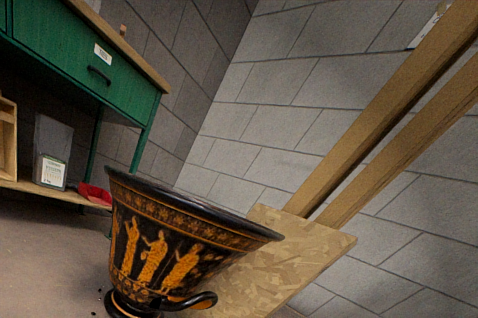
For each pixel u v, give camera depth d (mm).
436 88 1052
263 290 653
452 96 385
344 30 1244
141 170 1973
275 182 1626
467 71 370
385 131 548
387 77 1157
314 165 1441
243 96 1692
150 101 1031
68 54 765
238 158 1797
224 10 1445
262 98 1600
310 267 556
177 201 351
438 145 1074
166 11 1284
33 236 1110
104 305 777
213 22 1459
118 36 785
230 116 1790
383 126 489
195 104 1809
